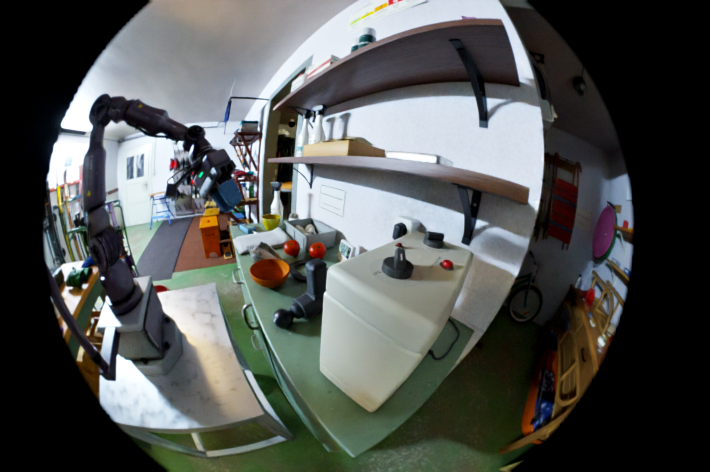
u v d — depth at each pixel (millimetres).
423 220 492
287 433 349
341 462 332
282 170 5754
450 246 272
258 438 406
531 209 235
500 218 307
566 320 602
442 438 381
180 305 431
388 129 538
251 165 2522
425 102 406
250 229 849
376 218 643
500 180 159
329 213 882
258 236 783
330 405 204
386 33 404
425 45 202
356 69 381
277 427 277
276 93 1434
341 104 704
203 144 275
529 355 700
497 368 766
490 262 335
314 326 388
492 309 322
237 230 877
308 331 370
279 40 847
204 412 154
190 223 3148
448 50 188
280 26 655
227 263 2059
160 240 2197
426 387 229
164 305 395
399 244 247
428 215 477
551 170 891
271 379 847
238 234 831
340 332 191
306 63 912
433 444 359
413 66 305
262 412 216
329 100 673
